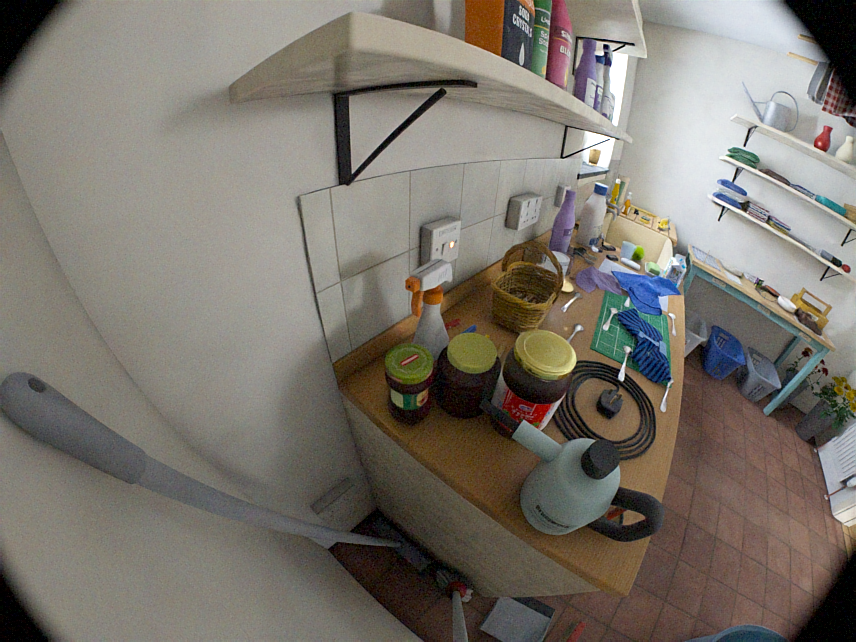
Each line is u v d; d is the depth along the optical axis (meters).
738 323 1.652
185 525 0.176
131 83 0.129
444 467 0.431
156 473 0.133
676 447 1.281
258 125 0.250
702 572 0.712
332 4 0.210
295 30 0.207
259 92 0.181
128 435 0.174
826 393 0.918
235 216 0.287
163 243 0.233
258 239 0.325
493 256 0.815
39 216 0.115
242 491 0.479
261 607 0.176
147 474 0.125
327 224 0.383
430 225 0.533
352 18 0.087
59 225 0.134
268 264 0.352
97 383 0.159
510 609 0.785
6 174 0.071
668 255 1.238
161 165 0.194
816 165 0.726
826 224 0.811
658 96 1.376
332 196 0.366
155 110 0.160
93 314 0.192
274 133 0.269
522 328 0.684
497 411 0.373
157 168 0.192
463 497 0.419
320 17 0.214
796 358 1.266
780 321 1.113
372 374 0.574
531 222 0.812
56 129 0.097
